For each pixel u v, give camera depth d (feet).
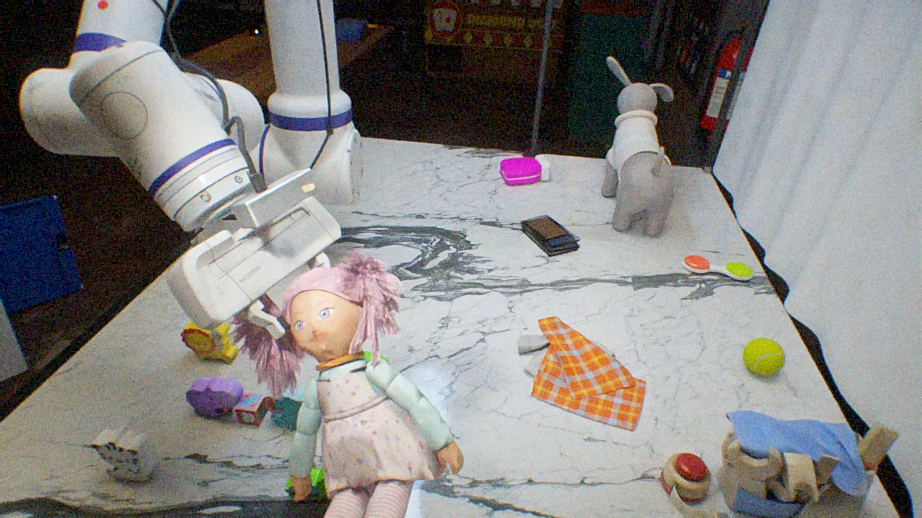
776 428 2.364
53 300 7.628
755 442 2.313
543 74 5.234
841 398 4.246
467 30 16.644
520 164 5.219
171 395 2.901
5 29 13.168
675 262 4.157
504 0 16.040
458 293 3.734
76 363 3.069
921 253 2.602
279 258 1.928
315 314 1.795
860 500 2.261
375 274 1.836
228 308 1.736
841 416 2.949
